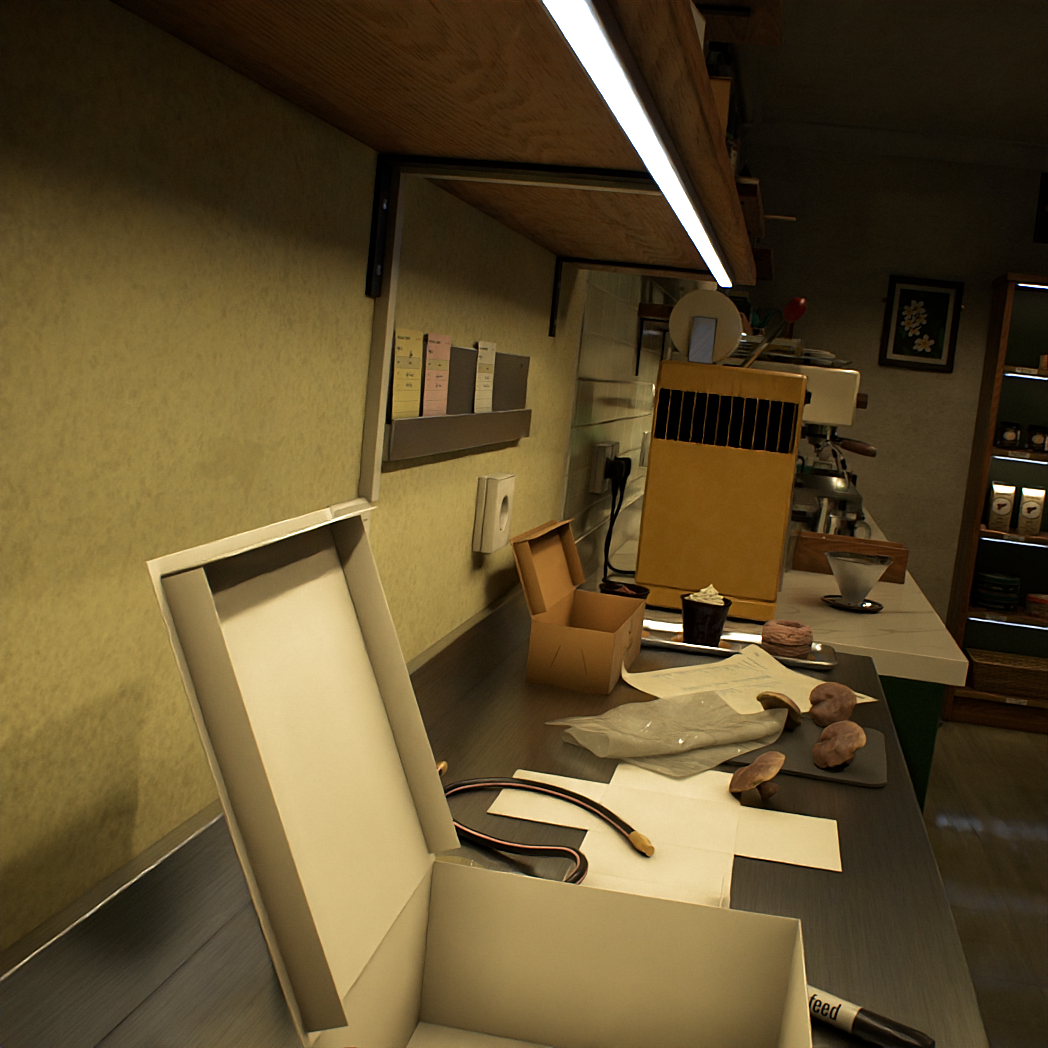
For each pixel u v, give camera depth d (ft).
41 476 1.742
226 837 2.421
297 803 1.662
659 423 6.204
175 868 2.206
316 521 2.011
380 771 1.994
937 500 17.135
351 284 2.875
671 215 3.501
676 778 3.697
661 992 2.092
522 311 4.713
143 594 2.087
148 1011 2.107
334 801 1.784
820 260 17.058
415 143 2.731
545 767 3.688
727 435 6.142
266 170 2.337
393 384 3.222
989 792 13.434
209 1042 2.036
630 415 8.383
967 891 10.556
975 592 16.383
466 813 3.243
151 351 2.005
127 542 2.011
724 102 3.428
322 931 1.628
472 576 4.471
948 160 16.502
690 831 3.263
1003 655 17.030
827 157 16.861
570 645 4.593
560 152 2.660
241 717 1.465
